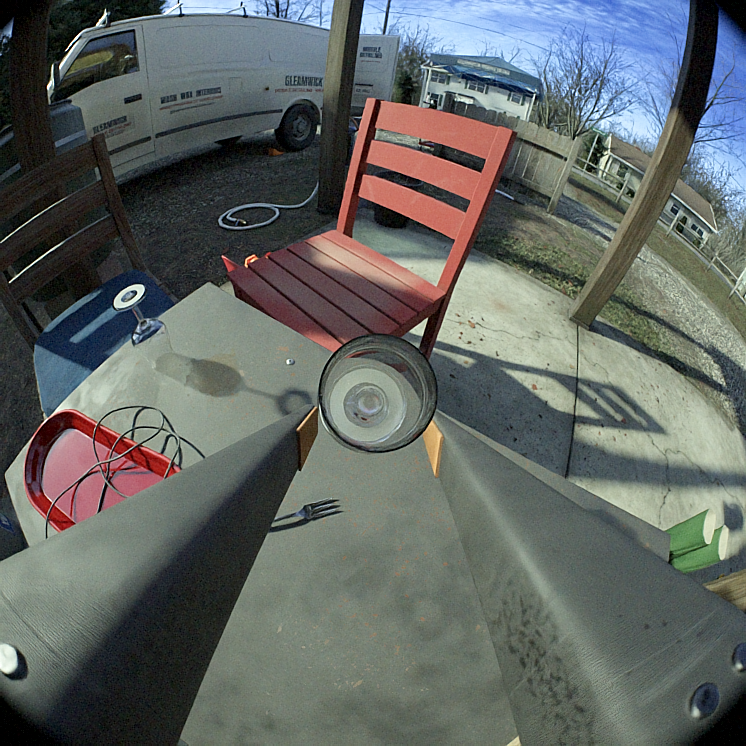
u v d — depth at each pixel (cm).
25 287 38.6
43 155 34.3
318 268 76.2
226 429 30.3
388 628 19.7
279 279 71.0
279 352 38.3
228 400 32.7
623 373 132.7
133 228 176.2
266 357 37.5
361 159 74.5
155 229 175.6
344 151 169.5
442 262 172.0
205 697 11.8
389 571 23.3
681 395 130.1
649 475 91.8
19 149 24.4
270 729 10.9
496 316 144.6
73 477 21.5
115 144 145.0
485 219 241.5
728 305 435.9
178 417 30.1
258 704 12.7
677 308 229.3
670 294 253.9
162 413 30.0
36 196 31.6
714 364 173.4
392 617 20.4
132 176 293.7
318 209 201.2
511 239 223.2
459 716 13.1
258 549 5.3
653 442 103.8
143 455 24.7
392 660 17.6
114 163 156.9
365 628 19.5
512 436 100.3
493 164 53.2
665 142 62.6
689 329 202.6
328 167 172.9
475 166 337.1
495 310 147.9
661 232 763.3
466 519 5.8
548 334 142.3
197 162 315.5
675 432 109.2
